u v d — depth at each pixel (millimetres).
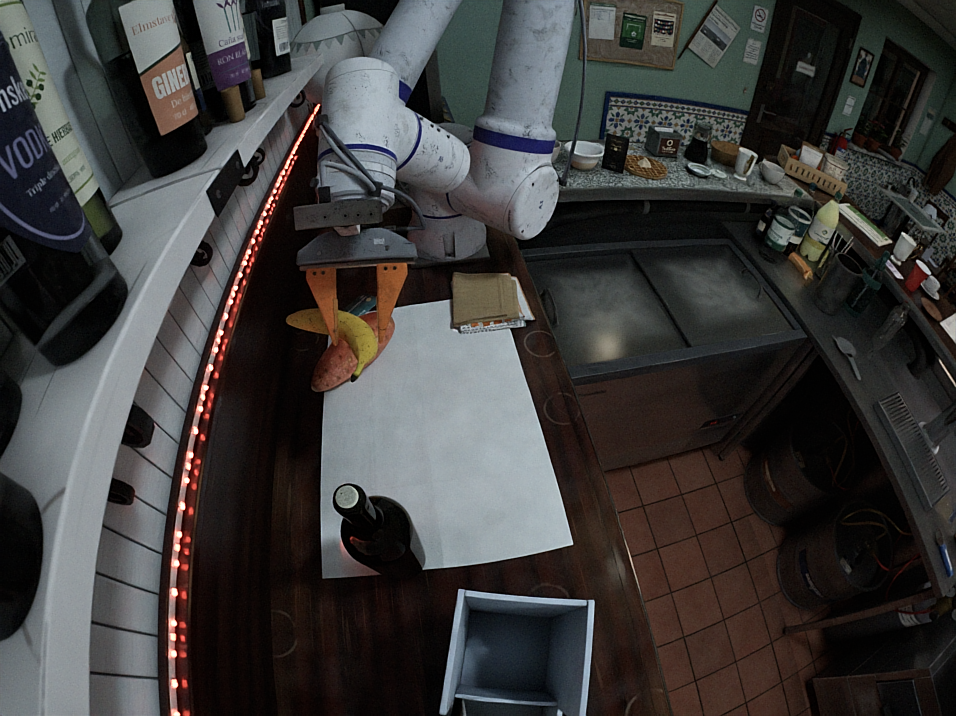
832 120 2330
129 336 176
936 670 458
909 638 710
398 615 504
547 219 806
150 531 318
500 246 1006
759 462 1545
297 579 530
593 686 432
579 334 1131
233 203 620
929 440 761
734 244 1392
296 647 465
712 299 1199
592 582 528
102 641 197
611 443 1393
